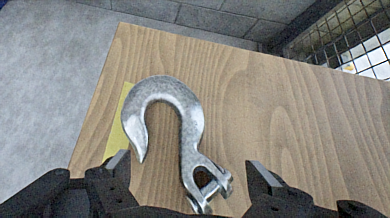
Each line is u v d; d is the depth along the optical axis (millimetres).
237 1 1064
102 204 72
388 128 220
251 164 122
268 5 1036
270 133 215
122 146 206
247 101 232
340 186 192
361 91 241
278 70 253
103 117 221
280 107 229
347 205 81
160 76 236
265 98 235
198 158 186
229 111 226
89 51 1221
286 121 222
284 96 236
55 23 1325
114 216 62
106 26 1320
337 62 1045
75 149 204
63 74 1141
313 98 236
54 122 1008
